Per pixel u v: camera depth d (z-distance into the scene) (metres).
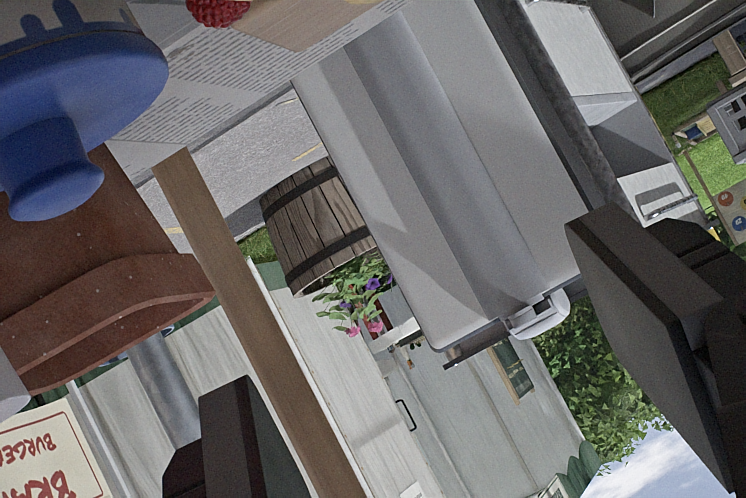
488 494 9.956
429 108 2.033
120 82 0.331
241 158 4.101
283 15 0.477
